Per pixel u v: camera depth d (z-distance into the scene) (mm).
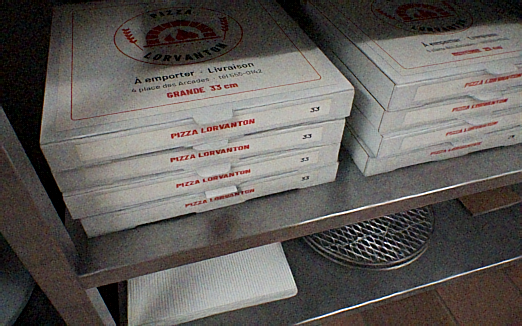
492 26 582
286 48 520
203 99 432
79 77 459
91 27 553
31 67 890
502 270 1040
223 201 522
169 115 411
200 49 514
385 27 572
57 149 384
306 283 802
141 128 400
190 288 755
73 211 451
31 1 802
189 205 506
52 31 542
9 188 336
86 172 426
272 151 485
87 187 441
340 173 581
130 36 536
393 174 582
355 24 577
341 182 568
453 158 610
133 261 467
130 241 488
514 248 874
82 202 446
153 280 765
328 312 759
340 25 575
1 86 899
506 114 572
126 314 747
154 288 753
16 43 847
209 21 575
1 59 860
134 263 467
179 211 507
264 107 432
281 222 514
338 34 573
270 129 462
